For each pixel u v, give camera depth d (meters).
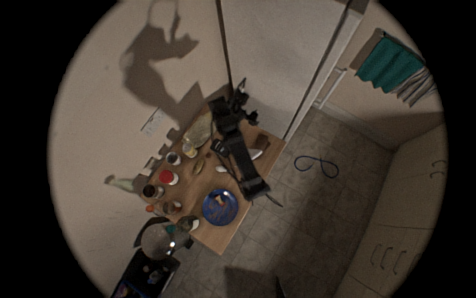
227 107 0.558
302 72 0.840
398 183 1.413
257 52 0.883
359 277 1.236
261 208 1.689
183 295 1.482
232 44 0.924
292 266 1.545
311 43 0.675
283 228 1.637
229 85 1.388
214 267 1.552
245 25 0.766
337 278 1.502
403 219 1.149
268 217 1.666
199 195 0.996
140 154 0.876
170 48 0.695
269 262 1.558
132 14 0.471
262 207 1.691
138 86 0.658
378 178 1.745
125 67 0.563
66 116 0.451
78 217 0.662
